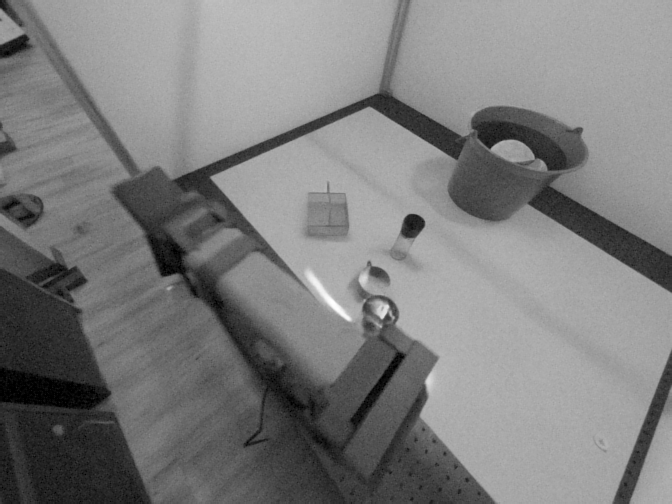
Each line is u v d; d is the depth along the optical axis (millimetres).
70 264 1569
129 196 299
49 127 2263
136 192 303
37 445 754
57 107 2428
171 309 1452
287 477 1091
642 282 761
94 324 1387
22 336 917
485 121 834
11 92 2523
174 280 1547
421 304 689
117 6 559
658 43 645
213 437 1152
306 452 1140
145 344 1346
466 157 792
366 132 1098
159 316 1428
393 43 1106
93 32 561
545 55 804
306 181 919
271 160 971
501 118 839
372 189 914
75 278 1519
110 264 1583
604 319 692
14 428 723
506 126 854
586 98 785
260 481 1080
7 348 829
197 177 904
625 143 772
